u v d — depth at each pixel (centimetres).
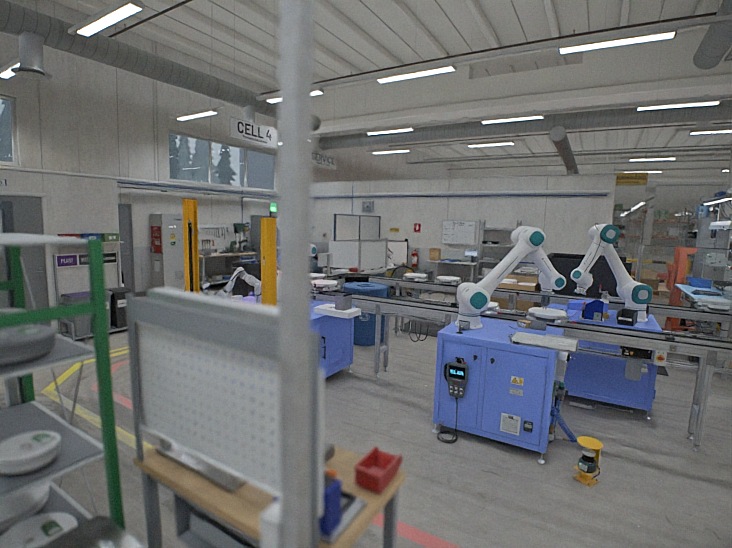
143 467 142.8
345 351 461.7
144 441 315.2
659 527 231.8
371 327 581.2
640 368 334.1
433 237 1077.8
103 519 131.9
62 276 573.7
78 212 584.7
